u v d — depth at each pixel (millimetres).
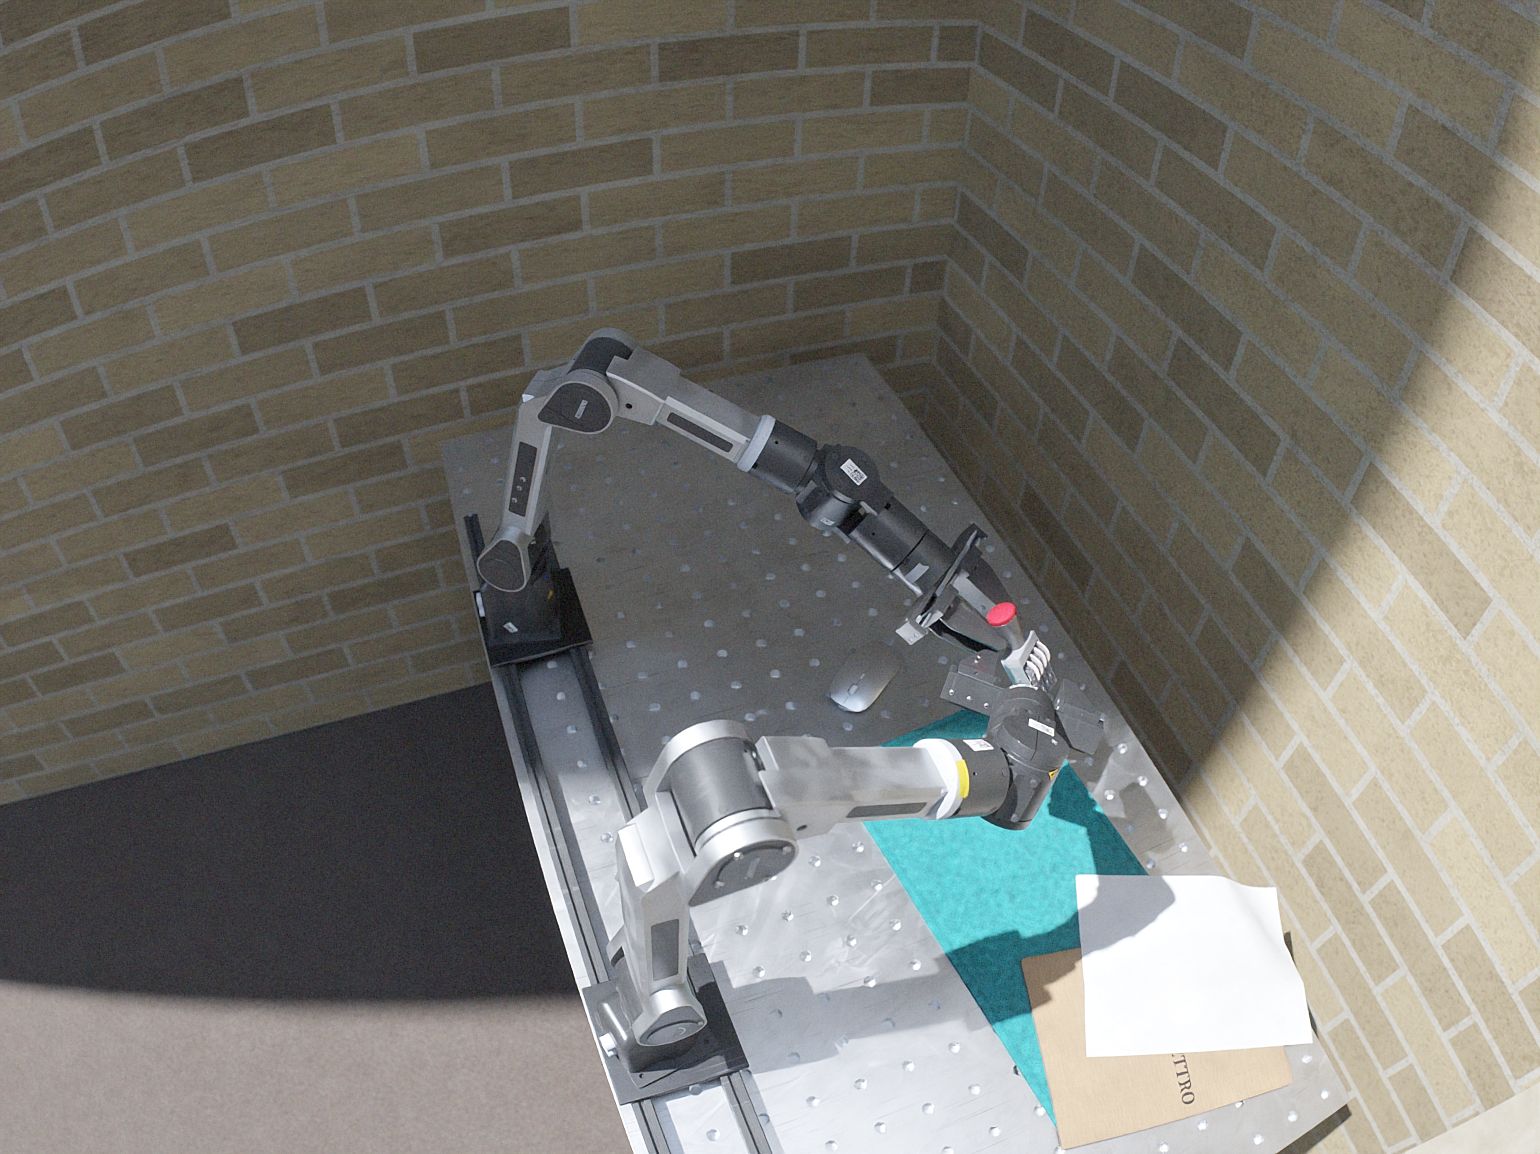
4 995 1525
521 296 1514
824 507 976
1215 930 1000
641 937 687
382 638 1921
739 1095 883
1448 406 820
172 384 1370
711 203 1513
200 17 1007
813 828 642
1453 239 751
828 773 645
